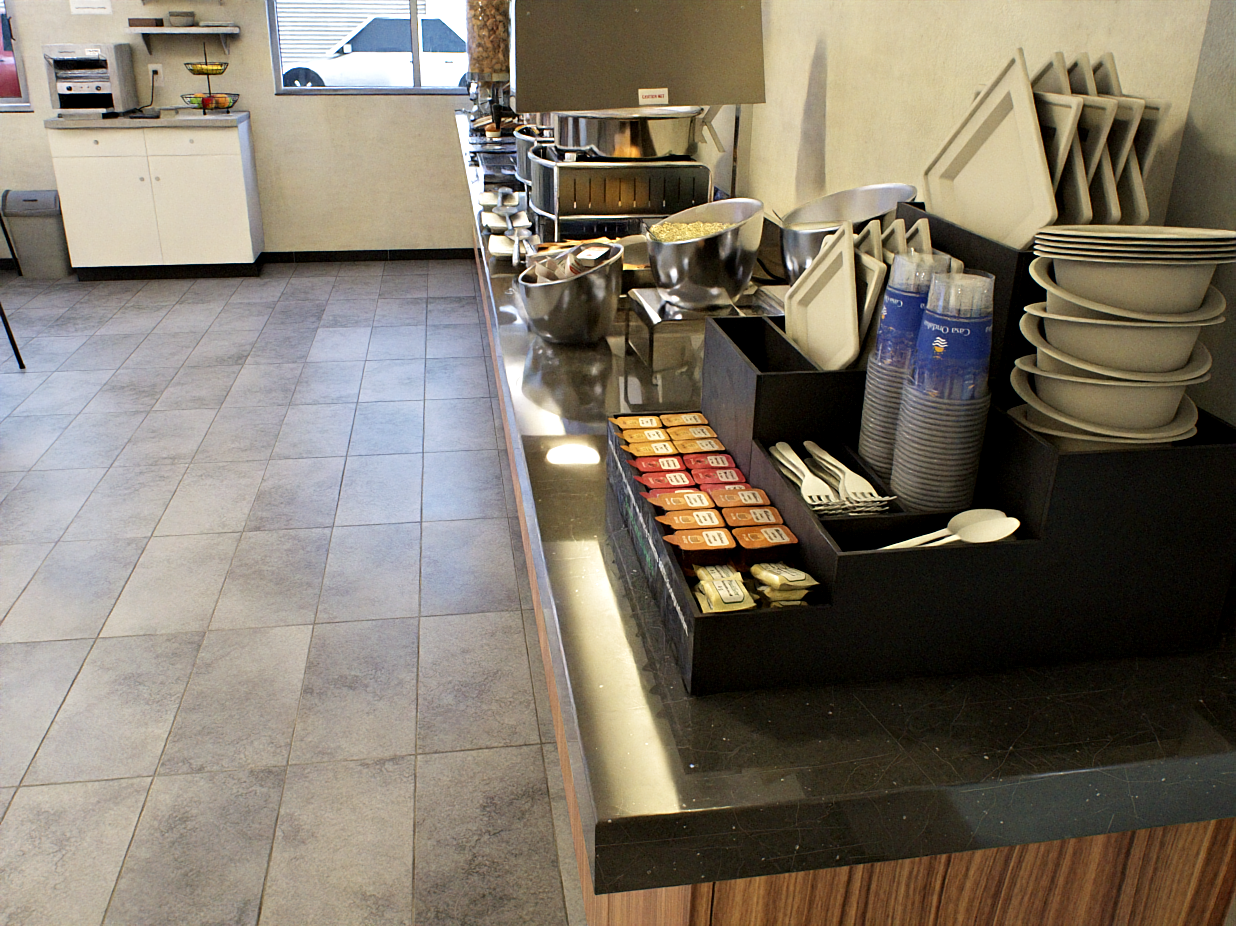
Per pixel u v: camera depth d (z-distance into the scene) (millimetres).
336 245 6398
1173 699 819
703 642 792
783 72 2107
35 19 5640
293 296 5637
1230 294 919
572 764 817
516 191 3106
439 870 1882
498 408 4092
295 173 6190
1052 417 828
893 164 1615
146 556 2939
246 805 2025
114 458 3574
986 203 1016
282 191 6219
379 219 6377
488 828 1983
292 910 1788
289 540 3045
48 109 5831
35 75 5751
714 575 836
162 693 2351
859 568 788
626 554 1027
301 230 6328
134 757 2146
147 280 5928
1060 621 842
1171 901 937
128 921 1755
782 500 909
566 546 1041
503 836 1964
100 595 2738
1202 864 924
